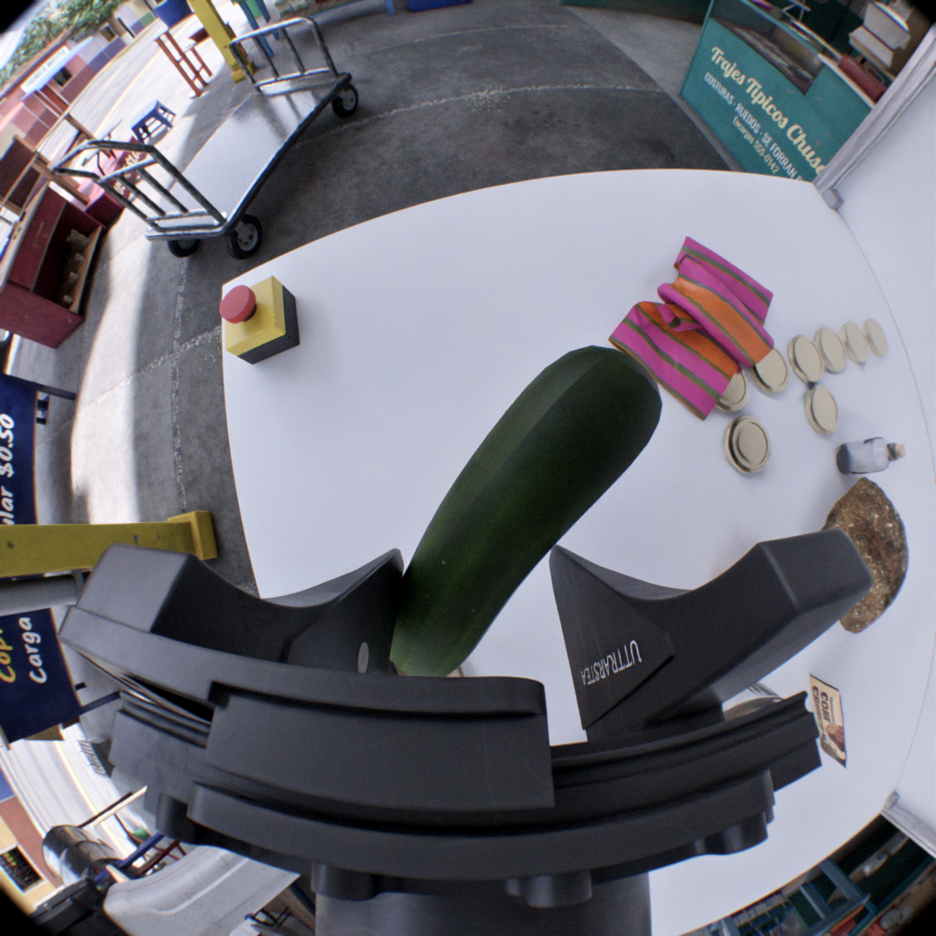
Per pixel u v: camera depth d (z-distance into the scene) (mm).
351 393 375
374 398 372
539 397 117
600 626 90
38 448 1411
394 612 132
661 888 278
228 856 105
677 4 1210
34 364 1505
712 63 898
